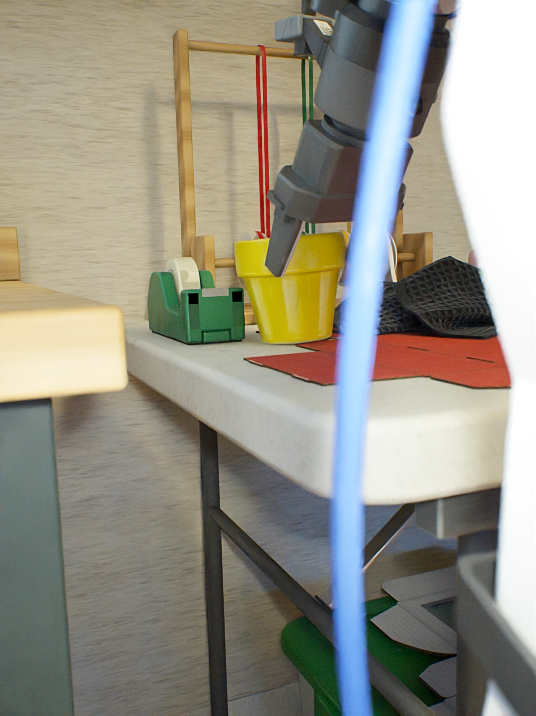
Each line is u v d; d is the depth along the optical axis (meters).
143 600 1.088
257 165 1.075
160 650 1.109
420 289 0.710
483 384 0.417
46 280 0.979
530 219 0.135
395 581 1.067
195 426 1.087
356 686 0.187
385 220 0.148
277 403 0.401
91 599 1.057
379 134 0.142
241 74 1.049
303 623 0.972
